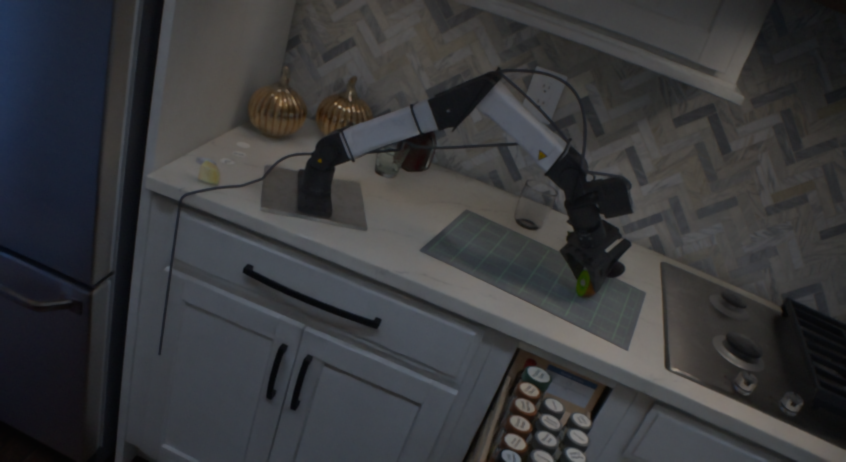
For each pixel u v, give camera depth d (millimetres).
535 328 1345
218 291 1622
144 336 1801
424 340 1467
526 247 1617
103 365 1822
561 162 1301
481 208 1745
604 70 1629
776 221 1620
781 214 1608
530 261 1564
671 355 1363
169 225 1608
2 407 1962
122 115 1426
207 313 1670
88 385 1781
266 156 1721
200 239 1567
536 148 1316
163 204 1587
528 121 1300
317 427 1703
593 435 1437
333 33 1849
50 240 1589
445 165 1905
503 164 1841
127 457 2084
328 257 1441
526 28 1655
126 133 1475
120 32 1297
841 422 1310
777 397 1328
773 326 1585
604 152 1721
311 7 1836
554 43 1646
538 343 1347
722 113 1562
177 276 1641
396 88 1856
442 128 1365
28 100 1428
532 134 1308
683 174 1666
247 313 1613
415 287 1396
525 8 1374
